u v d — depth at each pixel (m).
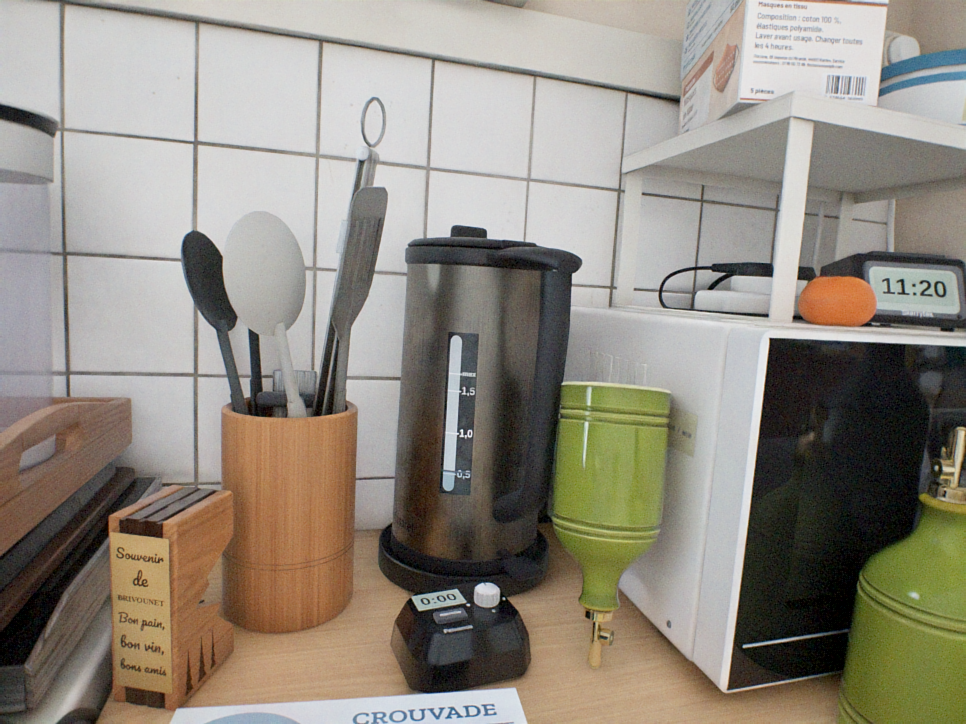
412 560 0.536
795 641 0.399
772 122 0.439
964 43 0.711
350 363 0.628
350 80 0.591
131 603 0.357
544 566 0.564
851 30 0.441
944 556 0.336
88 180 0.539
